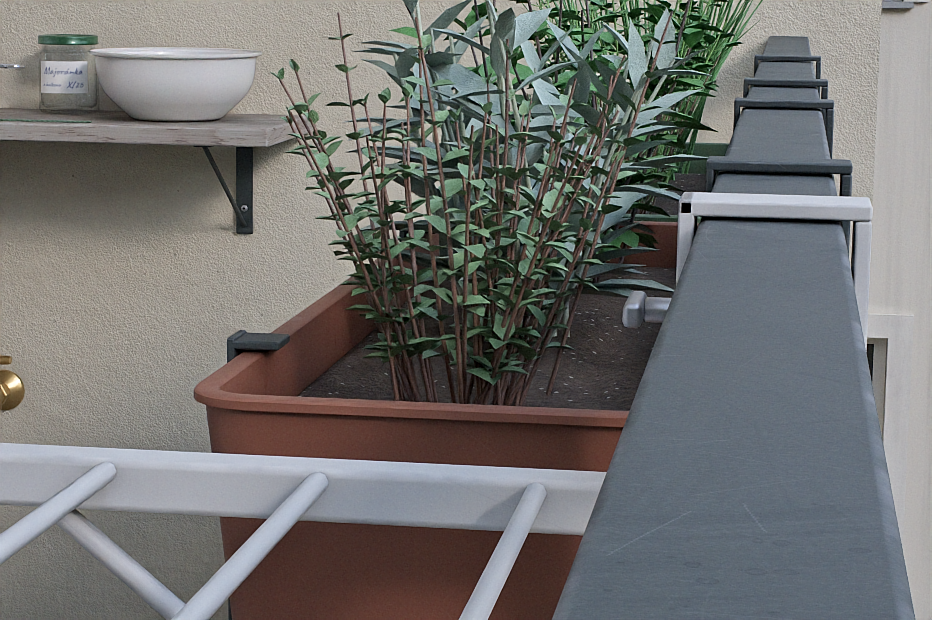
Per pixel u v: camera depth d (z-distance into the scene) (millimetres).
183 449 2545
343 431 742
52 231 2526
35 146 2512
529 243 780
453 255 781
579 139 751
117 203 2508
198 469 684
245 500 683
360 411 735
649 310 659
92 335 2539
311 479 667
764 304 485
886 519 298
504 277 868
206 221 2495
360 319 1010
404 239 839
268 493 682
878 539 287
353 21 2431
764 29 2362
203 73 2281
